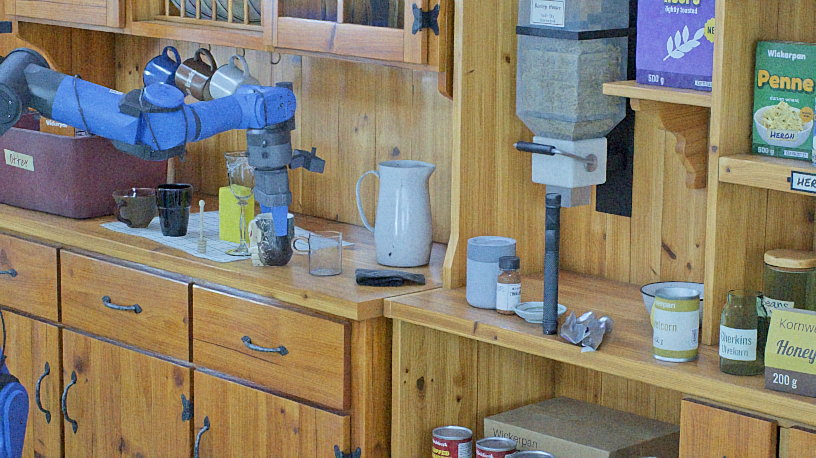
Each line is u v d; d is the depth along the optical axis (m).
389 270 3.892
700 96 3.379
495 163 3.846
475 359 3.886
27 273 4.523
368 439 3.775
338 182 4.474
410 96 4.269
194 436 4.152
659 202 3.802
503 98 3.835
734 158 3.308
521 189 3.907
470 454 3.749
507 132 3.857
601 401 3.971
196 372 4.097
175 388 4.157
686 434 3.228
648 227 3.829
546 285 3.438
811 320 3.071
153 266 4.140
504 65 3.824
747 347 3.180
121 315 4.270
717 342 3.400
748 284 3.437
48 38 4.897
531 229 3.944
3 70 3.716
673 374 3.227
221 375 4.062
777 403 3.081
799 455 3.068
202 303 4.054
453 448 3.724
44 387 4.527
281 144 3.924
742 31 3.324
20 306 4.561
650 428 3.765
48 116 3.743
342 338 3.747
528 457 3.613
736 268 3.407
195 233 4.327
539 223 3.958
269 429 3.942
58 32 4.915
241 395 3.996
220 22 4.334
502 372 3.945
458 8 3.732
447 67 3.778
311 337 3.814
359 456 3.781
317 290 3.781
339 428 3.785
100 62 5.013
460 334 3.579
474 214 3.826
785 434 3.108
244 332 3.964
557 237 3.421
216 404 4.060
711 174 3.342
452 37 3.776
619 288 3.831
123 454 4.327
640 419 3.825
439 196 4.241
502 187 3.869
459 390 3.867
